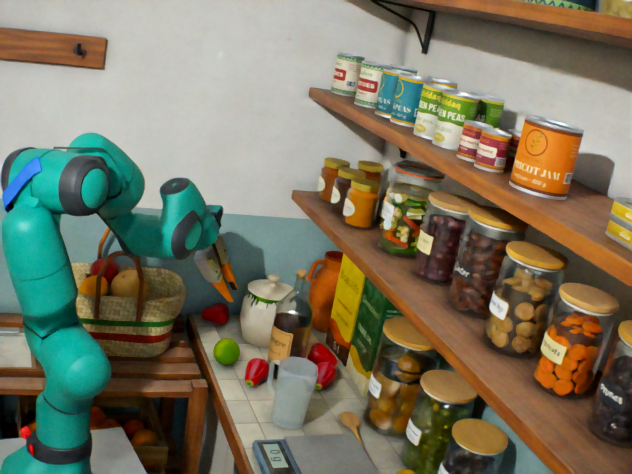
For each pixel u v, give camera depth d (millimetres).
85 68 1846
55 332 1308
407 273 1609
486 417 1627
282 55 2003
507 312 1271
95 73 1859
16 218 1174
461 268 1426
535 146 1149
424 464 1602
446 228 1566
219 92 1986
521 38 1571
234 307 2242
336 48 2044
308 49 2020
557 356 1148
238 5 1913
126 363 1885
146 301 1838
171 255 1568
